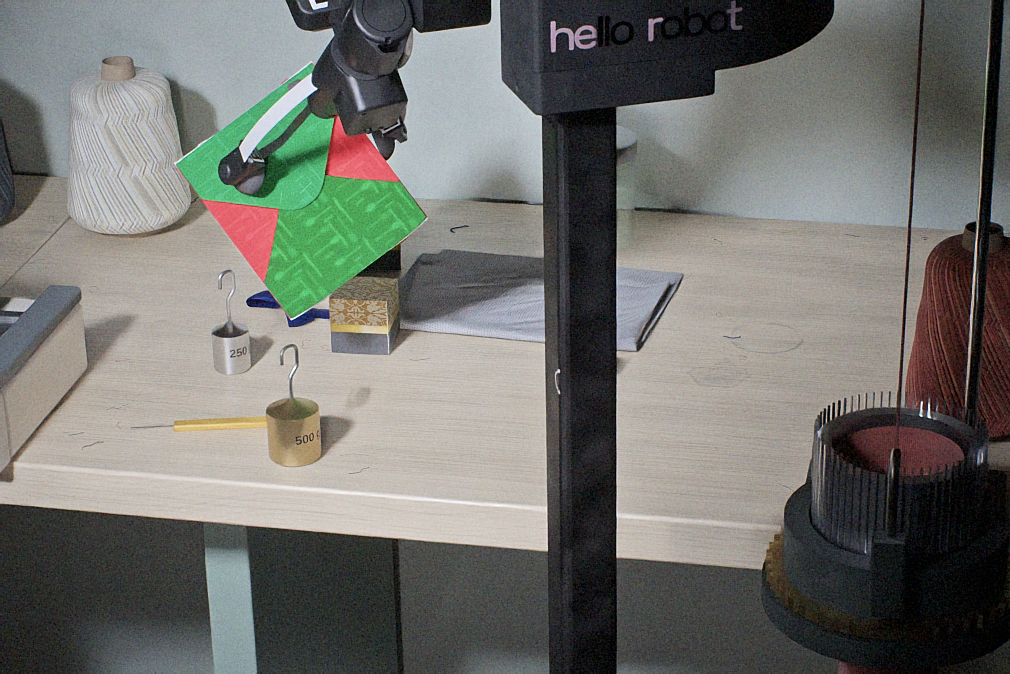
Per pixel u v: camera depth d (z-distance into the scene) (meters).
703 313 2.186
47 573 2.772
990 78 1.715
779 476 1.900
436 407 2.023
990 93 1.719
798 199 2.401
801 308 2.192
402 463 1.933
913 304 2.196
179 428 1.988
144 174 2.332
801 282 2.246
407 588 2.680
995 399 1.912
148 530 2.719
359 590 2.463
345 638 2.421
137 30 2.473
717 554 1.847
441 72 2.423
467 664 2.705
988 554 1.647
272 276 1.973
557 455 1.542
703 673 2.647
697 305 2.203
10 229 2.403
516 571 2.642
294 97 1.834
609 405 1.528
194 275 2.288
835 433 1.694
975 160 2.347
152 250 2.346
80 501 1.947
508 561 2.639
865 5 2.307
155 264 2.314
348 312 2.105
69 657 2.814
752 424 1.983
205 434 1.986
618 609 2.635
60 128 2.536
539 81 1.410
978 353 1.803
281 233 1.973
